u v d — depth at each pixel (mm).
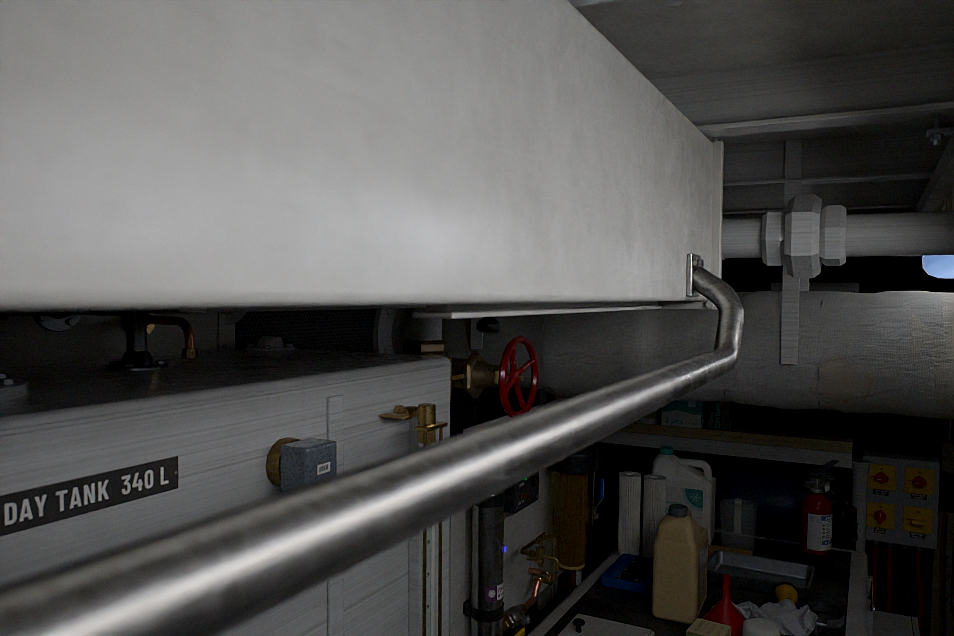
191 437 766
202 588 160
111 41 206
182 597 156
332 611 968
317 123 284
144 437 716
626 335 1513
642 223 687
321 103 285
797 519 2419
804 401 1407
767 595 1887
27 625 130
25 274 186
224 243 244
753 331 1412
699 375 626
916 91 844
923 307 1306
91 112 201
